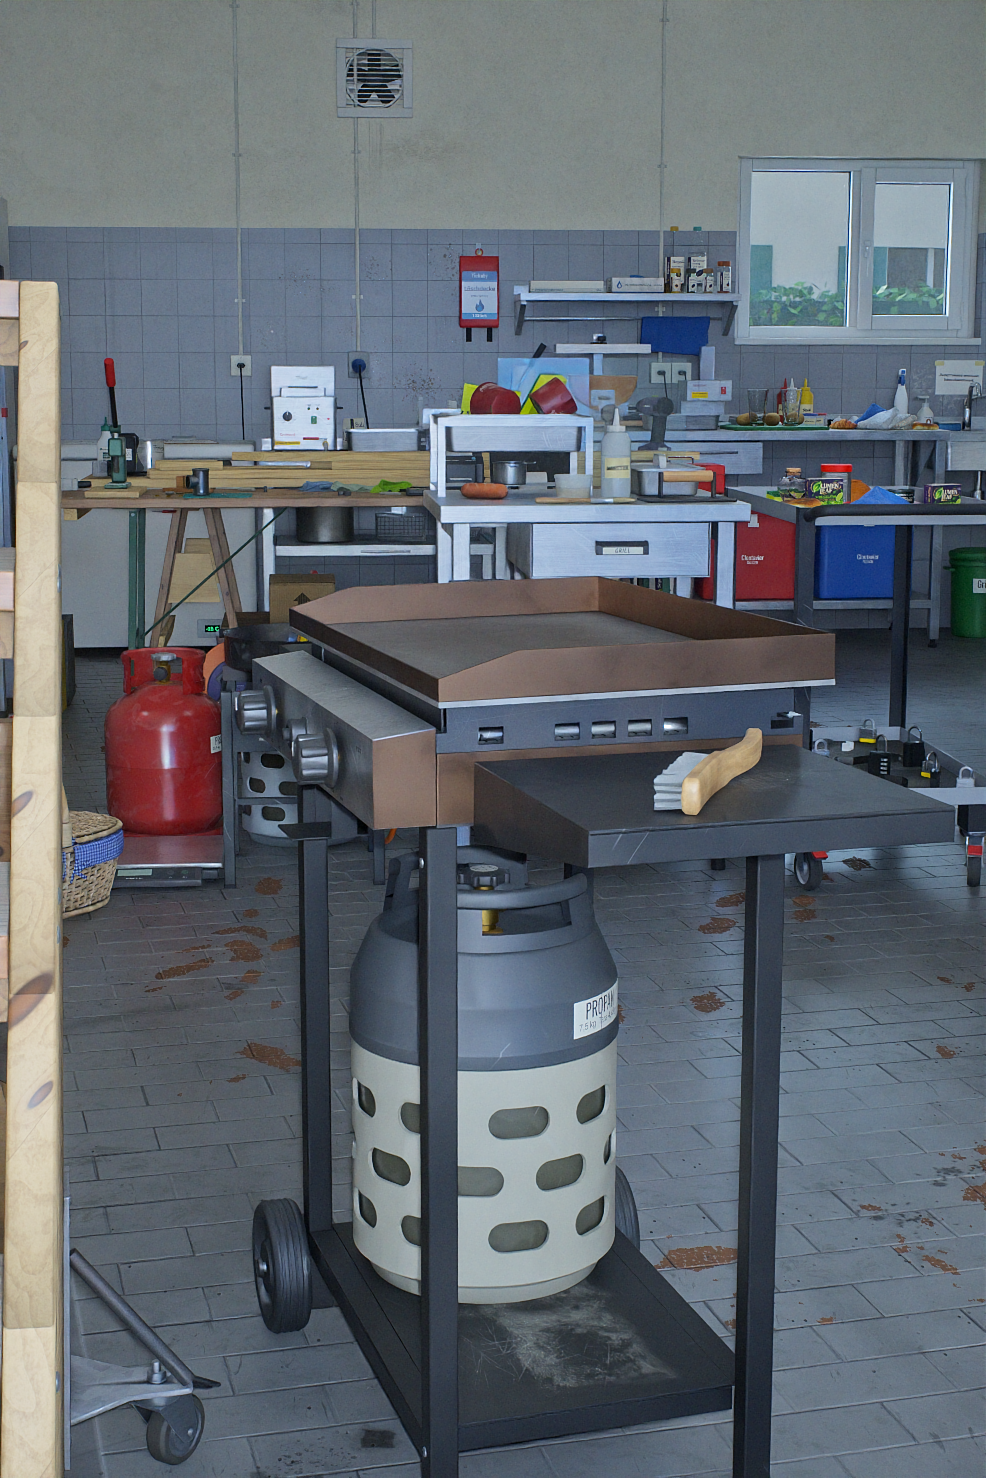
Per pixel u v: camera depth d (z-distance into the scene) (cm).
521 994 228.4
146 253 900.9
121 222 897.8
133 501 627.7
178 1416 223.9
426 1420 205.3
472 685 188.8
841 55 912.8
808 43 910.7
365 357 911.2
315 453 686.8
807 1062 358.3
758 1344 213.8
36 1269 113.8
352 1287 239.9
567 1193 234.4
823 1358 251.2
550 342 922.6
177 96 891.1
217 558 691.2
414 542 880.8
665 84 907.2
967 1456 228.5
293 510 925.1
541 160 909.0
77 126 889.6
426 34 895.9
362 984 235.7
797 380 935.2
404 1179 234.8
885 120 919.2
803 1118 331.6
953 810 174.9
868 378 937.8
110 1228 289.1
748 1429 215.1
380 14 892.8
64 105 887.7
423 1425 206.6
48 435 148.5
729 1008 388.5
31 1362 110.9
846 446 942.2
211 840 505.7
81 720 705.7
